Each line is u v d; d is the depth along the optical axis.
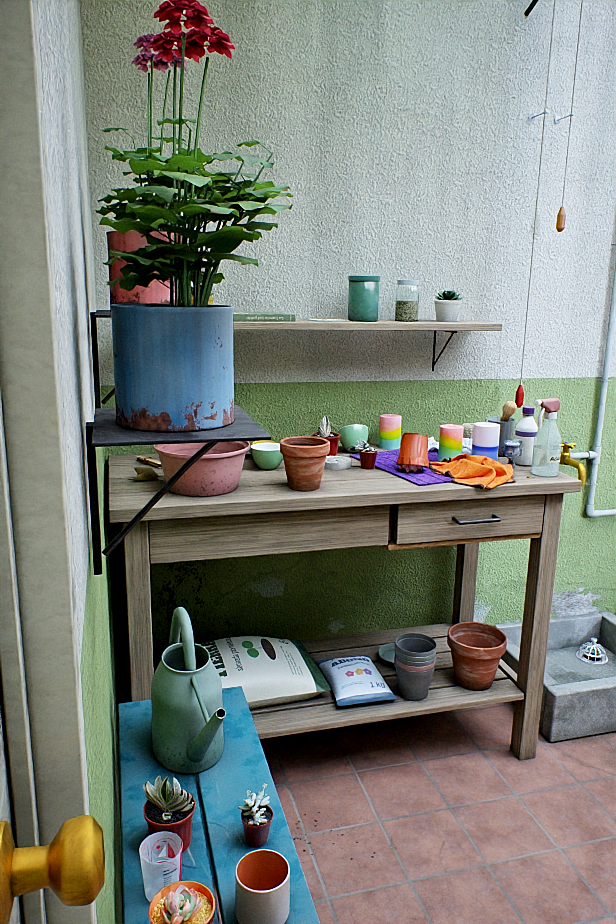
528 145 2.220
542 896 1.646
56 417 0.467
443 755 2.135
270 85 1.980
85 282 1.132
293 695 1.973
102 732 0.940
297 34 1.968
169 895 0.977
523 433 2.028
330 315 2.179
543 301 2.361
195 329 0.720
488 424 2.049
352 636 2.385
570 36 2.174
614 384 2.511
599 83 2.234
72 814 0.537
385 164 2.116
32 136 0.426
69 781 0.530
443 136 2.143
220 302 2.083
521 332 2.366
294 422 2.229
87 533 0.784
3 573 0.469
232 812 1.272
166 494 1.708
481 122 2.163
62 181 0.628
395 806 1.921
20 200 0.432
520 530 1.922
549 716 2.194
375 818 1.877
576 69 2.125
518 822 1.873
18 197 0.431
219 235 0.691
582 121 2.249
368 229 2.148
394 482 1.852
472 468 1.866
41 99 0.443
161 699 1.356
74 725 0.521
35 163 0.429
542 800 1.955
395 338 2.253
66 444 0.518
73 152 0.903
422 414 2.340
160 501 1.652
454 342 2.310
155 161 1.033
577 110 2.236
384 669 2.183
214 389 0.749
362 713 1.957
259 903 1.014
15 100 0.419
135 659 1.716
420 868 1.718
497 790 1.990
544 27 2.146
